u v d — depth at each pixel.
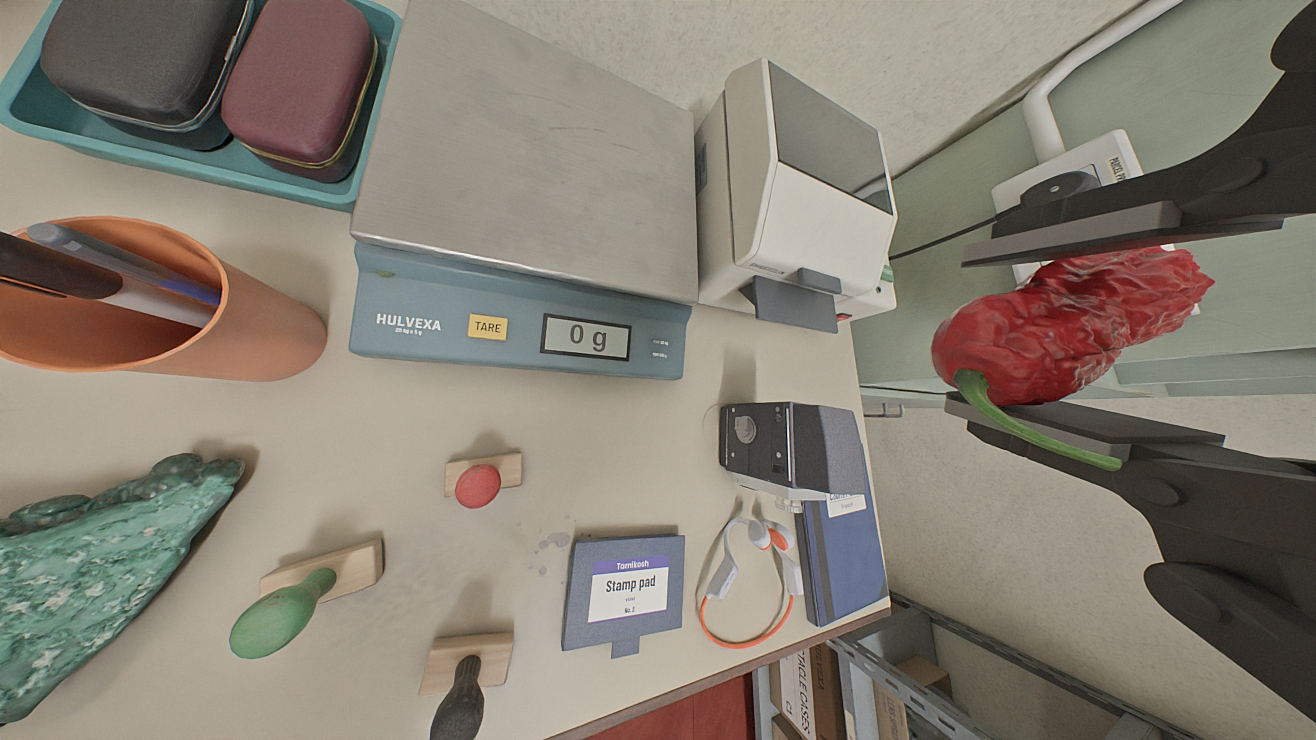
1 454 0.166
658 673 0.279
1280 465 0.052
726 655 0.309
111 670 0.166
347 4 0.242
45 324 0.134
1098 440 0.063
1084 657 0.711
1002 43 0.327
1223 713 0.571
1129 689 0.658
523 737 0.231
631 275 0.271
